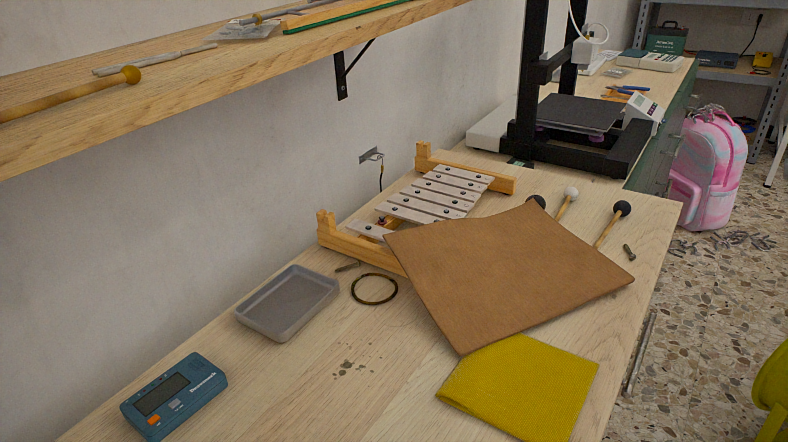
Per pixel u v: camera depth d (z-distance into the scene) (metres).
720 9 2.753
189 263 0.704
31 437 0.581
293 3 0.729
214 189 0.707
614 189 0.912
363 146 0.981
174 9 0.589
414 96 1.091
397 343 0.622
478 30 1.266
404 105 1.067
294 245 0.885
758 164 2.642
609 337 0.614
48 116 0.366
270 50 0.500
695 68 1.743
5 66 0.467
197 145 0.664
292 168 0.829
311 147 0.854
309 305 0.684
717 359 1.581
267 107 0.749
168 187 0.645
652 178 1.433
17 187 0.502
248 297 0.681
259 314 0.673
